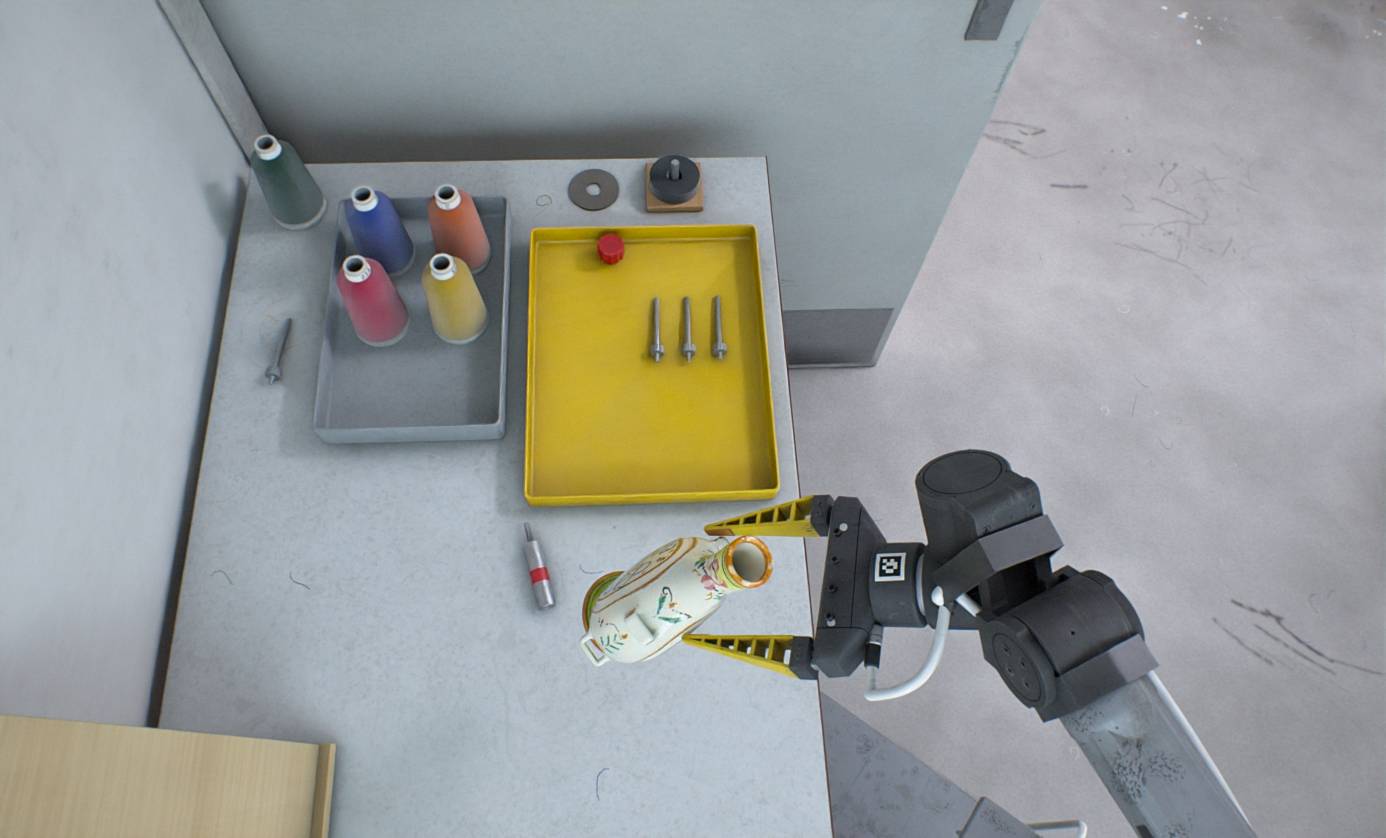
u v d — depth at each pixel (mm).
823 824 927
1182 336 2102
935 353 2058
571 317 1135
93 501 874
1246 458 1990
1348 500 1961
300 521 1025
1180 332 2106
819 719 967
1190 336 2103
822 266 1676
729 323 1141
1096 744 533
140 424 961
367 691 958
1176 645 1825
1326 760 1751
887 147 1397
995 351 2066
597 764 940
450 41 1175
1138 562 1889
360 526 1026
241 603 988
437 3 1122
